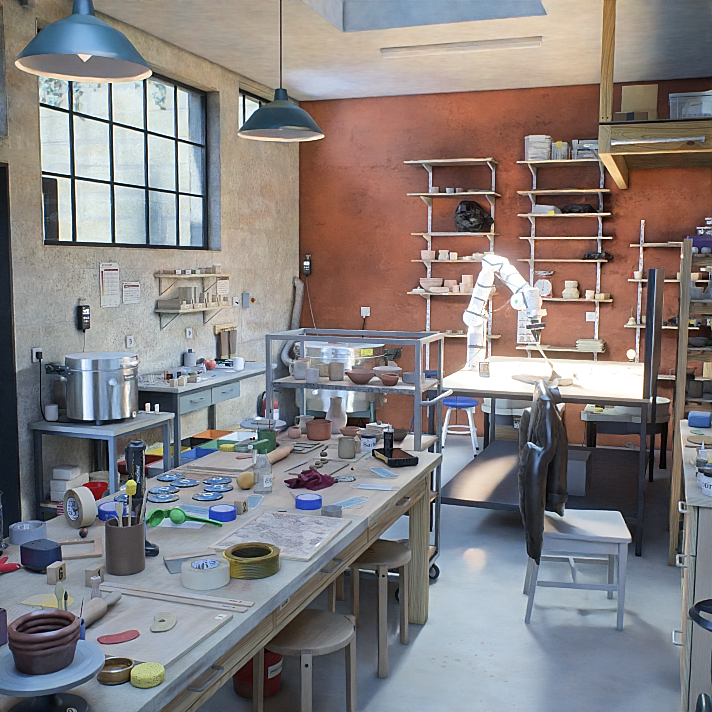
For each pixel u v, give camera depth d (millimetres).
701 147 5098
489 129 8057
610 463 6294
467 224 7953
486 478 5825
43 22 5112
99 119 5844
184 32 6091
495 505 5237
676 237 7616
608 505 5193
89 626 2094
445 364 8424
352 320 8694
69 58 2350
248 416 7886
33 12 5032
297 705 3270
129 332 6073
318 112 8598
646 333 4825
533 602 4285
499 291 8184
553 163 7594
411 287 8461
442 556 4948
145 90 6337
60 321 5375
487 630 3953
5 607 2205
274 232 8239
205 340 7080
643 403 4878
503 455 6530
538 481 3721
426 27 5917
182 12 5599
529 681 3472
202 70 6850
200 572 2326
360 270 8616
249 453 3952
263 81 7719
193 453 6380
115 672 1799
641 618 4101
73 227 5649
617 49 6474
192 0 5341
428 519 3998
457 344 8367
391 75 7439
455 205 8236
